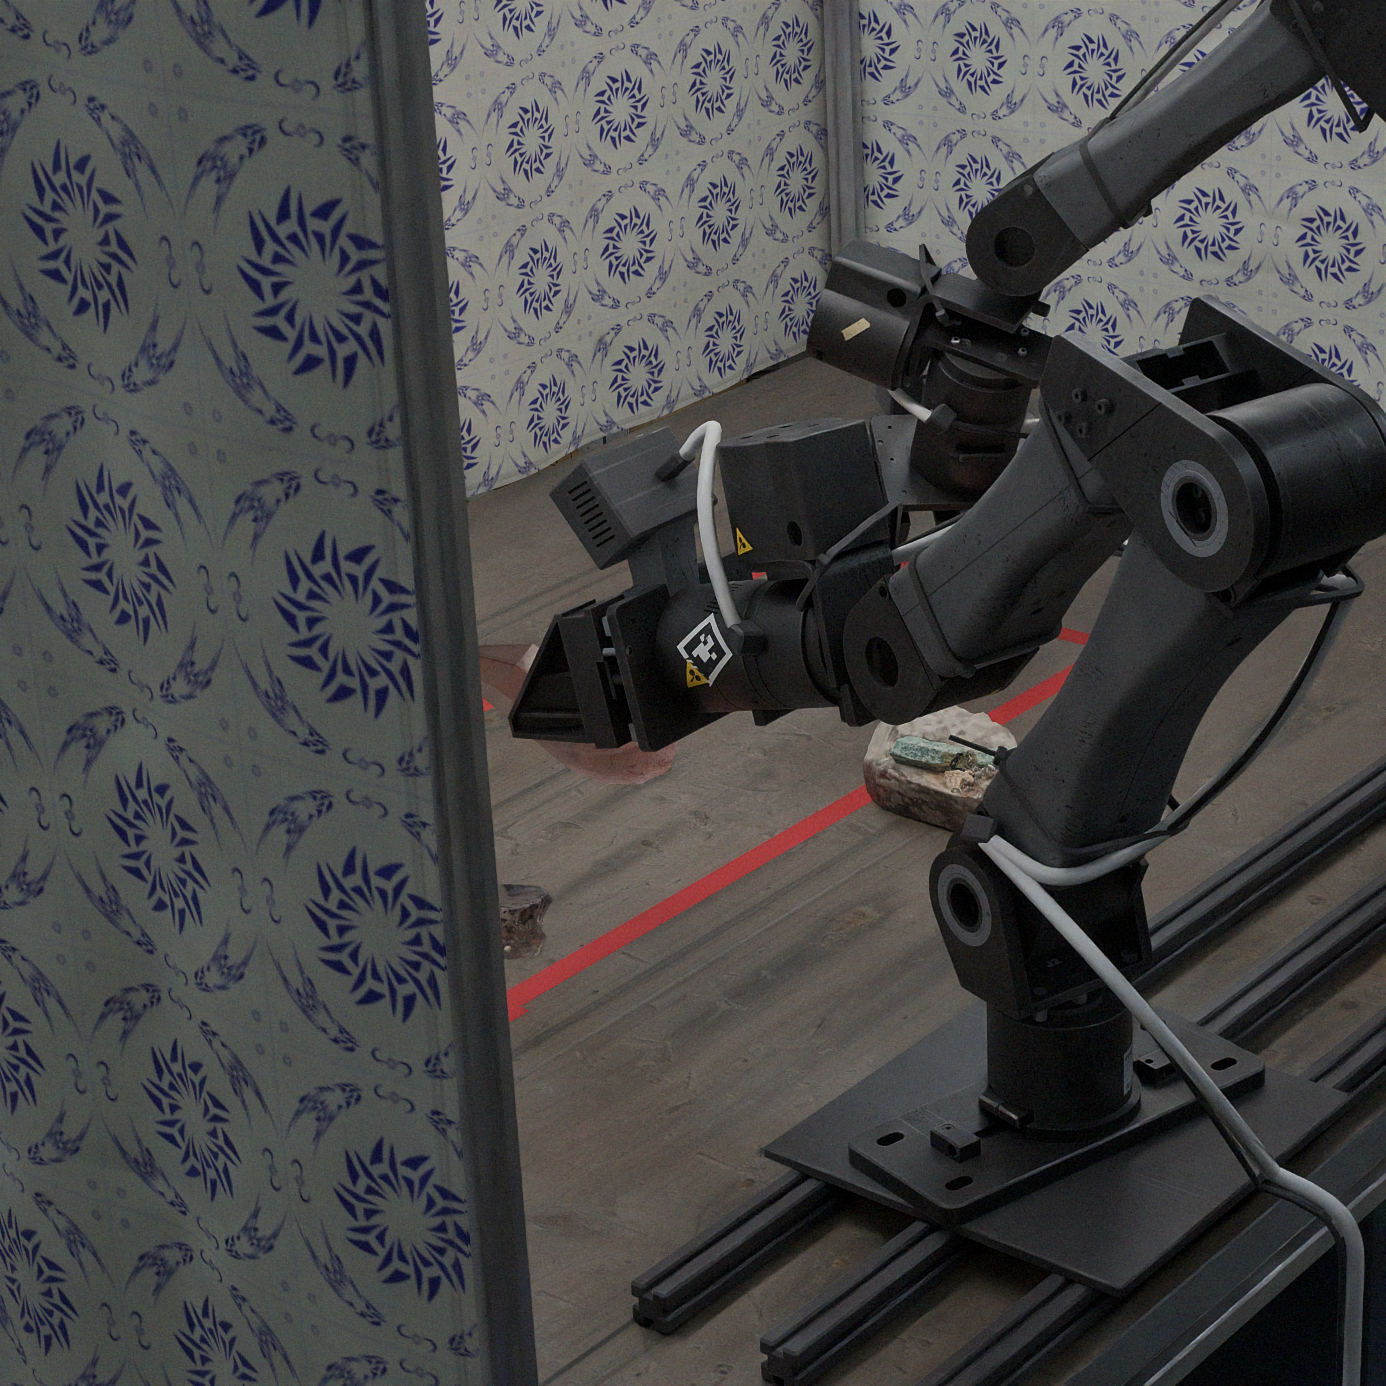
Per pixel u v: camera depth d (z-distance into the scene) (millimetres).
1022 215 1840
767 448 1480
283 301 914
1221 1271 1419
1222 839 1775
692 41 2403
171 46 905
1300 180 2317
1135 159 1801
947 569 1374
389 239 890
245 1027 1040
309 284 906
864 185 2562
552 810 1849
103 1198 1137
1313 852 1737
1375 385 2329
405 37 878
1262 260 2359
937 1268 1396
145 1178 1123
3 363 1012
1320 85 2281
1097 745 1325
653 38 2371
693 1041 1601
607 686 1558
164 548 985
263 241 910
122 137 932
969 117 2483
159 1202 1124
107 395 984
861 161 2551
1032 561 1330
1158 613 1267
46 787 1074
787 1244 1428
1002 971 1402
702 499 1510
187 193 922
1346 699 1936
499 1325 1033
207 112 905
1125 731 1316
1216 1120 1363
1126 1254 1367
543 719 1618
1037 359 1887
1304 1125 1453
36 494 1026
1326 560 1259
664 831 1817
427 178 893
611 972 1670
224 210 914
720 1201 1468
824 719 1946
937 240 2547
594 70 2336
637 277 2418
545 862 1789
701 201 2452
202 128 908
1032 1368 1333
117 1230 1140
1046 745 1352
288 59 881
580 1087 1566
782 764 1890
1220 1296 1424
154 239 938
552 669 1603
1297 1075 1544
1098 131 1838
